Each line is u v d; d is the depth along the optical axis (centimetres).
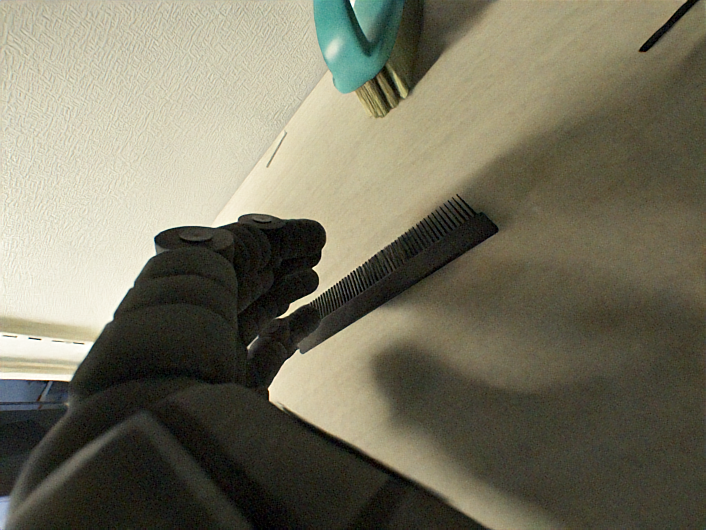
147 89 26.6
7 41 21.5
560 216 8.6
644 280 6.8
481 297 9.3
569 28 11.2
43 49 22.5
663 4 9.1
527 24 12.8
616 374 6.5
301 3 26.4
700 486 5.2
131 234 35.7
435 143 13.8
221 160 33.6
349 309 12.8
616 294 7.0
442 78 15.6
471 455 7.7
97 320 43.0
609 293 7.1
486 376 8.3
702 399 5.5
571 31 11.1
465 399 8.4
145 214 34.6
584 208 8.3
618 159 8.2
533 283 8.4
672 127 7.6
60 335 41.9
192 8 24.0
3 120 24.4
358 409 10.8
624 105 8.7
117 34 23.4
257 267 6.1
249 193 31.5
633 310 6.7
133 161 30.2
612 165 8.2
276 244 6.6
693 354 5.8
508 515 6.8
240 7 25.1
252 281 7.7
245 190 33.0
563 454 6.5
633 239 7.2
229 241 5.0
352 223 15.9
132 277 40.1
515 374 7.8
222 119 30.6
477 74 13.8
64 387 244.6
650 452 5.7
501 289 9.0
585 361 6.9
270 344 10.1
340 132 21.7
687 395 5.7
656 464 5.6
